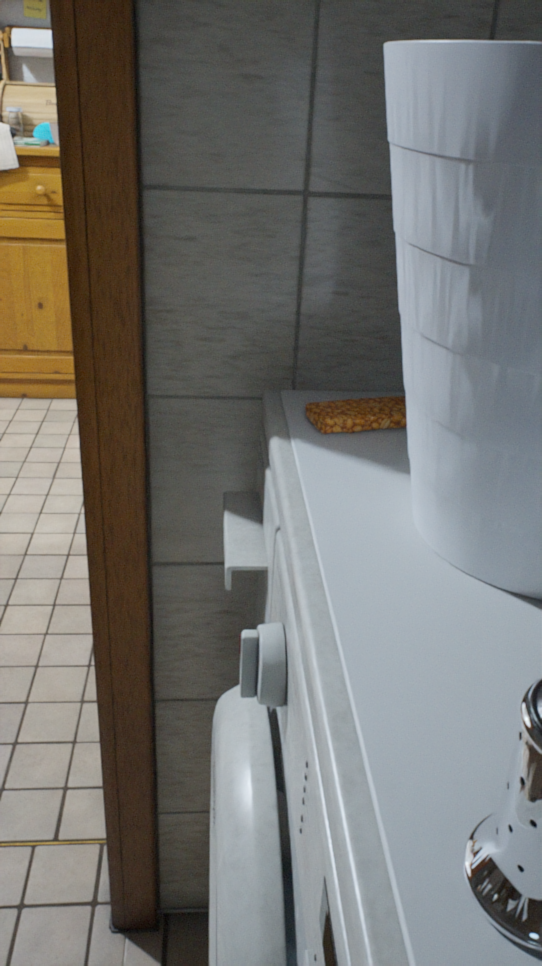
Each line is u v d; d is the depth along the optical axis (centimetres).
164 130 70.8
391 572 48.7
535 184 34.7
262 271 77.1
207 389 82.2
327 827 35.9
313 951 37.8
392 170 44.2
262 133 71.5
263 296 78.2
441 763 35.4
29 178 259.1
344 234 76.0
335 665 41.3
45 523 216.7
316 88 70.1
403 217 43.0
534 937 27.8
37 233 267.6
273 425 68.8
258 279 77.4
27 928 116.0
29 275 273.8
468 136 35.9
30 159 257.0
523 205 35.5
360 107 71.0
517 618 45.2
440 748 36.1
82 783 139.7
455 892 29.8
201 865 115.5
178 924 117.7
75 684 161.7
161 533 89.6
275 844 53.3
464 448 44.6
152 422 83.5
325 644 42.8
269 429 68.7
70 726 151.4
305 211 74.9
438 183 38.7
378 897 29.8
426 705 38.6
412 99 38.6
